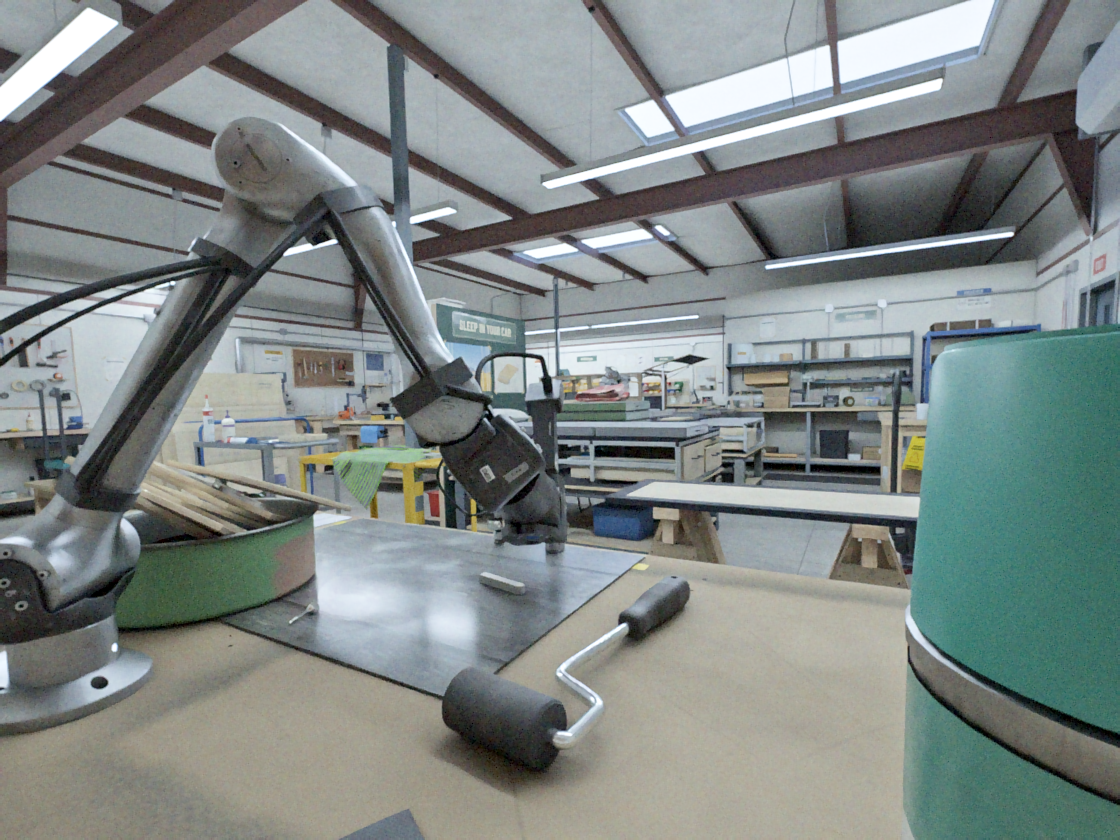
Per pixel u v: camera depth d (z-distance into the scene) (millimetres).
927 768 84
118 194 6671
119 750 350
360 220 423
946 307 6928
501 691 337
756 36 4213
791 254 10975
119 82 4066
